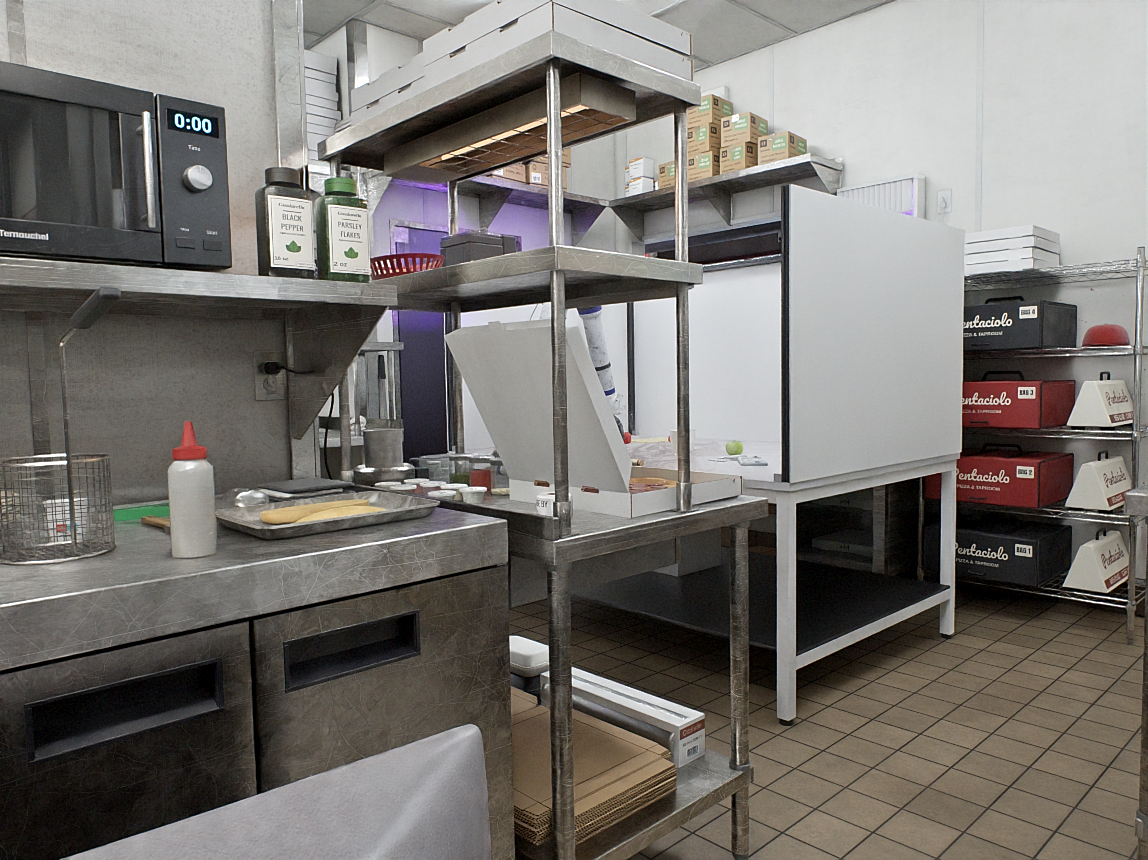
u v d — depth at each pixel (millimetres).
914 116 4368
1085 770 2320
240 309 1849
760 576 3679
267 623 1123
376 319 1644
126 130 1298
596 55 1416
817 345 2646
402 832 850
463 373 1762
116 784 1000
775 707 2804
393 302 1602
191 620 1056
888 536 3898
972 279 3955
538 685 2276
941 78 4255
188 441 1149
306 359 1881
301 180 1927
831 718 2705
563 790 1467
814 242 2611
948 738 2540
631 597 3370
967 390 3756
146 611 1018
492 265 1493
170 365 1756
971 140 4166
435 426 4990
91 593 975
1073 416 3475
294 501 1504
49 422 1606
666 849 1974
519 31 1411
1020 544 3630
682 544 3717
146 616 1018
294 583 1150
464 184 4875
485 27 1476
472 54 1508
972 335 3725
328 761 1193
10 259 1171
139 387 1716
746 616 1834
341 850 801
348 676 1211
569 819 1475
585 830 1584
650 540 1561
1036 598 4064
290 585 1146
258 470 1896
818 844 1982
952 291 3326
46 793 949
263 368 1888
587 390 1517
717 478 1903
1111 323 3771
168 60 1730
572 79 1484
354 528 1352
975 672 3092
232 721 1095
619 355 4753
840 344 2743
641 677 3108
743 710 1845
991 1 4057
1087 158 3800
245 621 1105
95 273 1246
